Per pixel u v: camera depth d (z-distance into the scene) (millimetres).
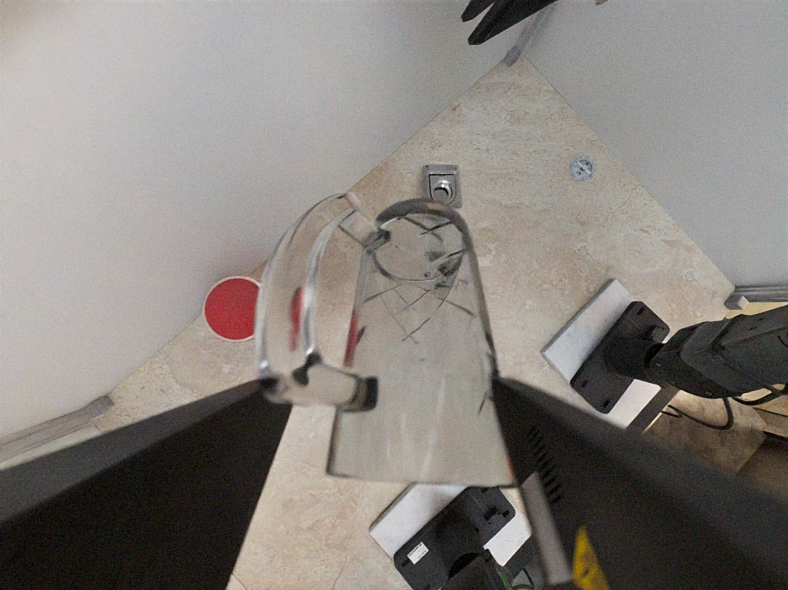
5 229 141
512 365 424
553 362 417
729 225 409
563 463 54
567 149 456
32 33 99
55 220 154
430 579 372
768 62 285
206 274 316
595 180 456
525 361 426
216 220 254
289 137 237
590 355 421
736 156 352
